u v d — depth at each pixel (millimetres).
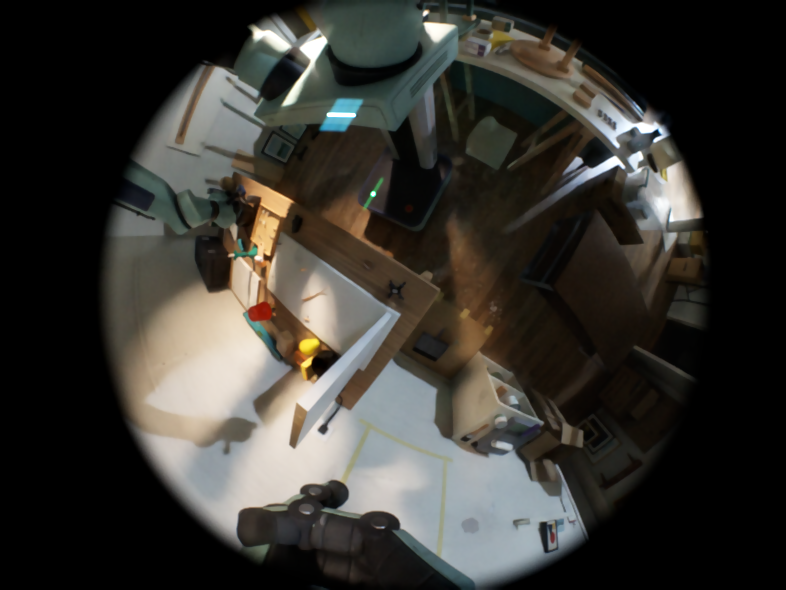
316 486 62
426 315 1265
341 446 482
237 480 150
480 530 233
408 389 1026
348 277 505
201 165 497
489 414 657
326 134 1102
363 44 63
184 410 176
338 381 233
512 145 824
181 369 251
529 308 1073
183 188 457
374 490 358
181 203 110
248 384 453
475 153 900
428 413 898
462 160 958
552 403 1094
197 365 321
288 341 583
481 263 1100
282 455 319
